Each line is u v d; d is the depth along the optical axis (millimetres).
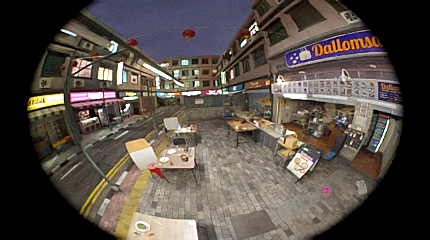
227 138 4172
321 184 883
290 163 1705
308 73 2589
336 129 1902
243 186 1547
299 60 2594
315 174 1278
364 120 759
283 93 4116
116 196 724
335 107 3524
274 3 1549
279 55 3654
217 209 955
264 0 1825
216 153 3033
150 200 979
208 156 2869
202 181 1774
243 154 2867
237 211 872
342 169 905
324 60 1671
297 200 770
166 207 891
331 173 1026
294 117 5490
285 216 483
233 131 4958
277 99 4787
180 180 1766
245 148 3232
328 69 1729
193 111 7220
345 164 991
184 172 2081
